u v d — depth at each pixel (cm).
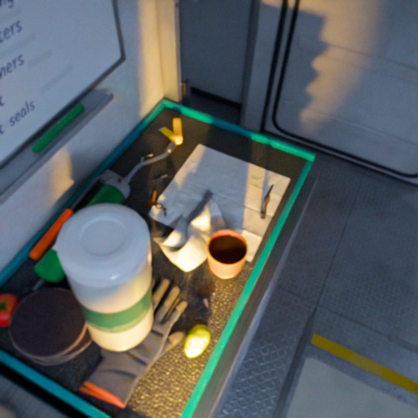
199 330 69.9
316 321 177.2
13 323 66.5
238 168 98.8
